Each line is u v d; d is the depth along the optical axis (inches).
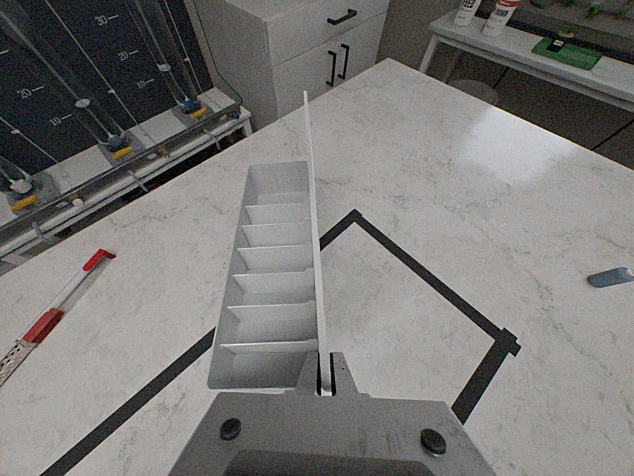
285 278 10.93
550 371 13.61
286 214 13.92
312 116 25.36
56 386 13.78
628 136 44.49
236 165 22.08
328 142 23.33
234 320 10.75
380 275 16.61
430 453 2.25
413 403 2.88
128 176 33.89
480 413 12.74
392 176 21.02
